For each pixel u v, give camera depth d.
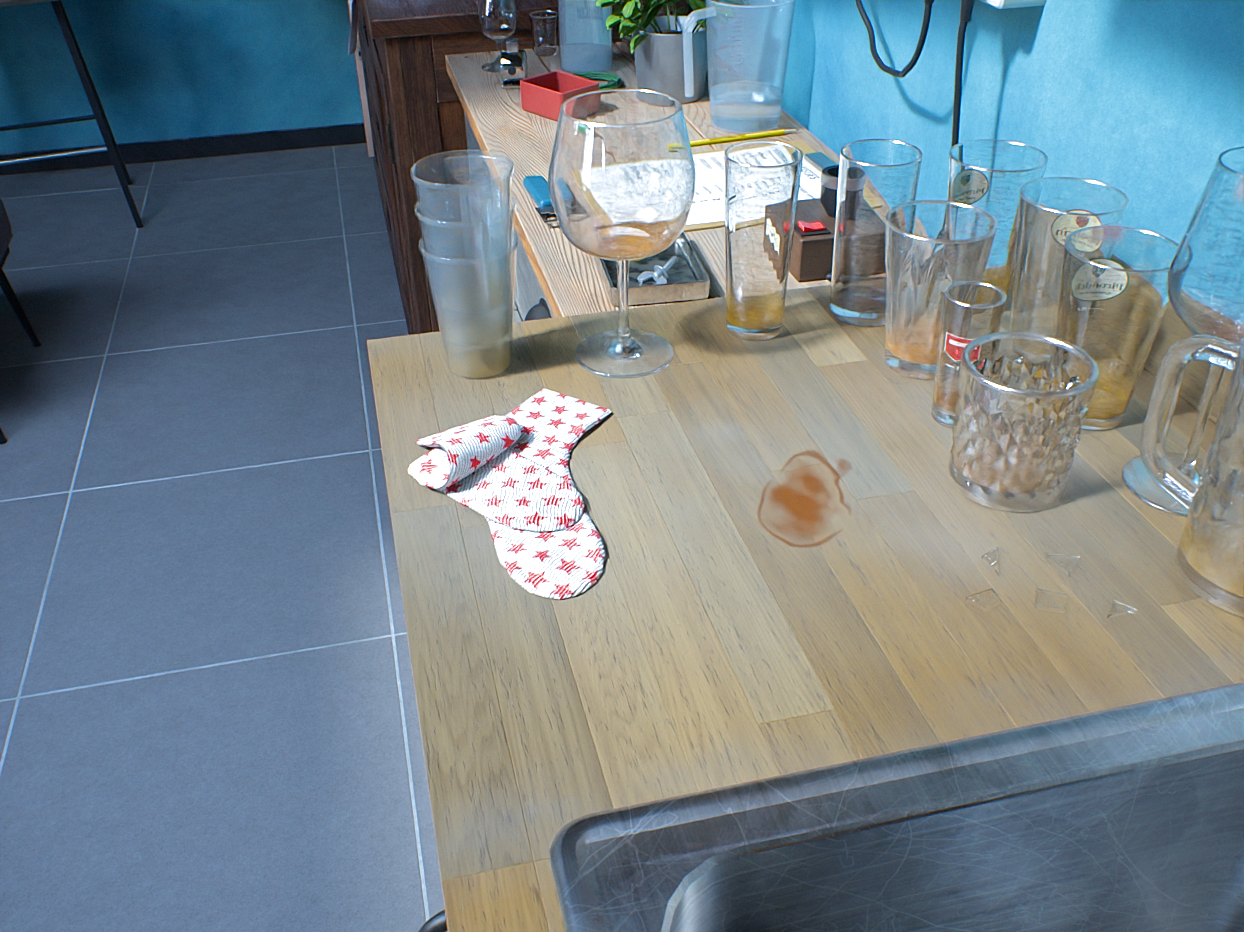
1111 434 0.840
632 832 0.553
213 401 2.680
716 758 0.594
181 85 3.933
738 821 0.558
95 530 2.277
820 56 1.476
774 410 0.874
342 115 4.108
